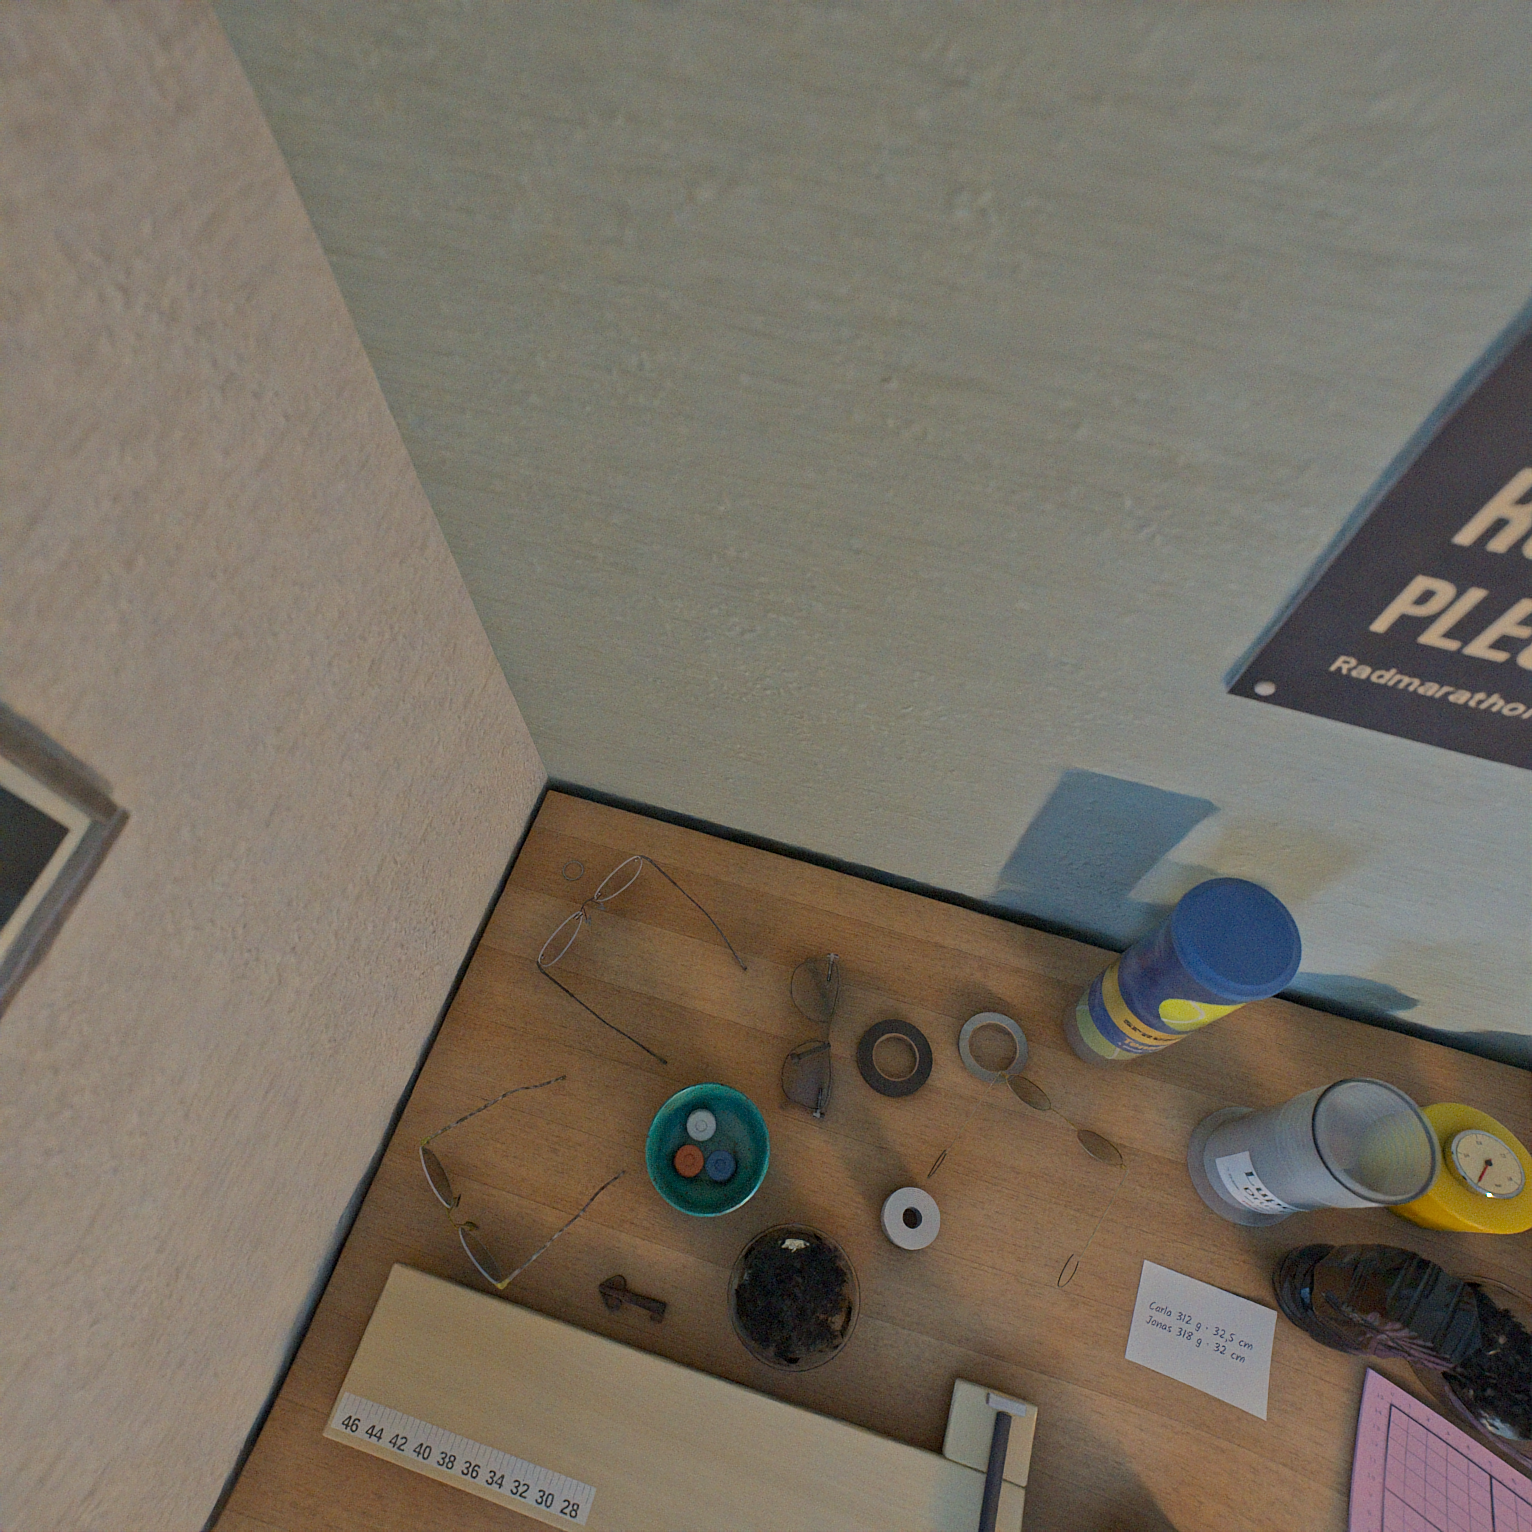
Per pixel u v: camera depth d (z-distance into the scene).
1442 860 0.647
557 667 0.787
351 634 0.595
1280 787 0.631
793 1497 0.703
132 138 0.371
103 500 0.396
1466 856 0.634
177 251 0.398
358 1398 0.731
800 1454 0.715
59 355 0.361
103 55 0.359
